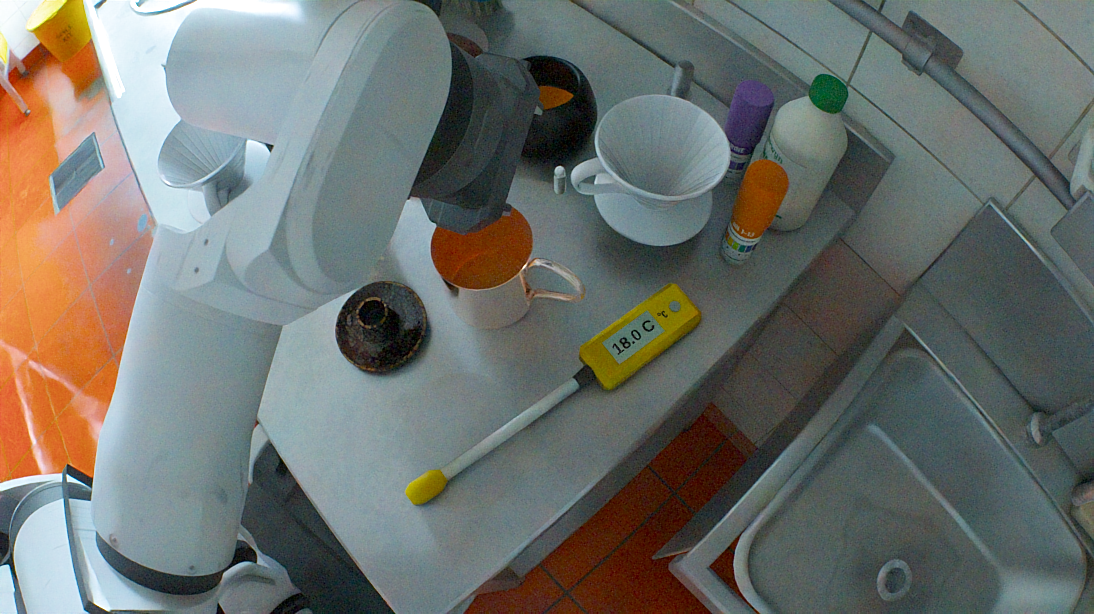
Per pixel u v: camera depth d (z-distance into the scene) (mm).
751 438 1270
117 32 859
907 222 568
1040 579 495
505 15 730
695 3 609
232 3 203
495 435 494
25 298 1582
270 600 884
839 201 604
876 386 542
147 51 813
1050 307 433
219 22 198
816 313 812
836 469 632
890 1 413
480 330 550
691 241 584
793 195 530
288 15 189
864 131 532
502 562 468
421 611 449
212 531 199
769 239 585
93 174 1815
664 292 538
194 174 555
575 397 523
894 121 501
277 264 181
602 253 580
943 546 583
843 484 625
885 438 642
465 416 517
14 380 1450
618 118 518
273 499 1158
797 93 561
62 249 1660
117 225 1686
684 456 1370
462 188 351
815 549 596
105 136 1879
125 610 161
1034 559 509
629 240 585
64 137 1911
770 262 574
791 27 528
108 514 177
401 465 500
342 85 177
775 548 600
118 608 158
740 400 1197
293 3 194
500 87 344
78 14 2044
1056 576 471
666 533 1298
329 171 180
